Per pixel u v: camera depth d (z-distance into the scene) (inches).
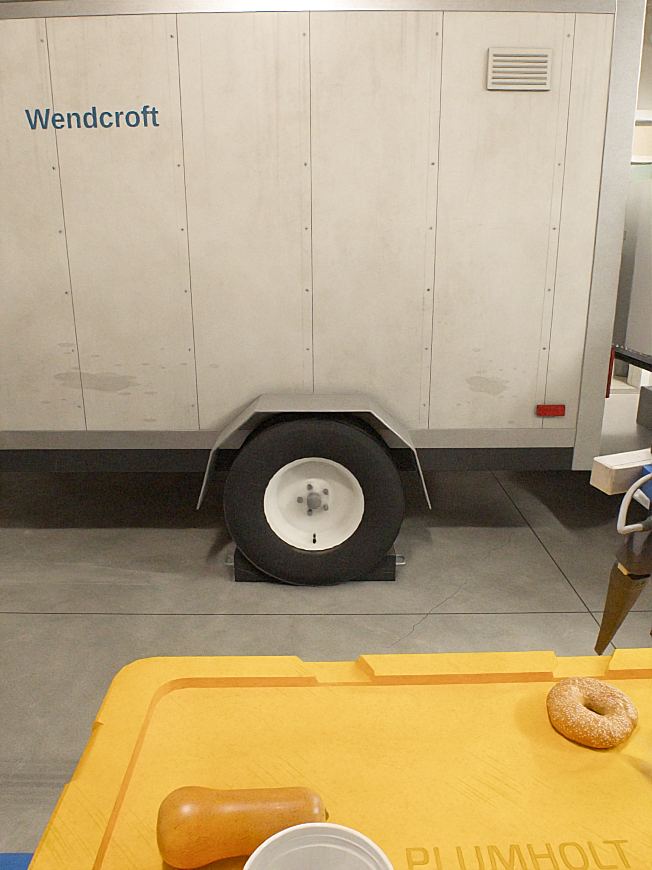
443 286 85.46
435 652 74.27
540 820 21.02
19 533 105.19
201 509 114.64
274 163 81.18
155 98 79.02
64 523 108.99
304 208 82.69
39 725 62.81
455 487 124.19
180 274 85.10
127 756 23.18
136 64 77.90
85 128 80.00
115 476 130.96
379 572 89.61
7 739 60.91
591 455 91.89
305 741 24.64
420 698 26.96
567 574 91.37
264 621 80.65
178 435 91.33
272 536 86.64
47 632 78.21
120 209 82.80
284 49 77.41
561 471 132.33
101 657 73.50
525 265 84.62
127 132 80.15
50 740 60.88
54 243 84.02
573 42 76.96
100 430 91.30
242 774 23.06
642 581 19.93
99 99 79.04
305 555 87.29
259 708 26.43
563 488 123.24
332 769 23.28
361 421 87.50
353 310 86.41
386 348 87.84
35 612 82.49
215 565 94.74
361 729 25.34
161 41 77.17
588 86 78.38
